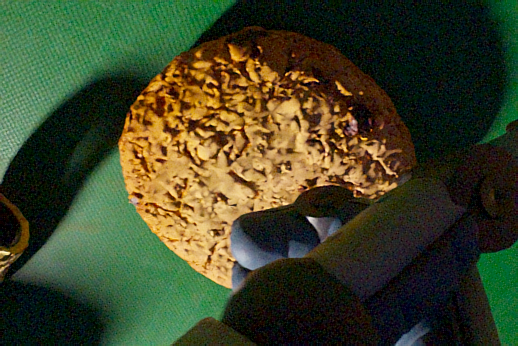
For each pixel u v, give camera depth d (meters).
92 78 0.128
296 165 0.126
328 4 0.121
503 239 0.057
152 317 0.170
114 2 0.119
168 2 0.120
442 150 0.143
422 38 0.126
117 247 0.155
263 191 0.129
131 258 0.157
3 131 0.134
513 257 0.165
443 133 0.140
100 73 0.127
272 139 0.122
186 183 0.129
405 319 0.052
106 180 0.143
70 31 0.122
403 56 0.128
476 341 0.056
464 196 0.057
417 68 0.130
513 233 0.058
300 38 0.117
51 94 0.129
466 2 0.121
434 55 0.128
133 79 0.129
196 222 0.133
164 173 0.127
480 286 0.066
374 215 0.057
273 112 0.119
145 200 0.132
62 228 0.151
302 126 0.121
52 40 0.122
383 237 0.053
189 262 0.145
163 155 0.124
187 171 0.126
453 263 0.054
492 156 0.059
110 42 0.124
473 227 0.056
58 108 0.132
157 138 0.122
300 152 0.124
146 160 0.127
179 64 0.117
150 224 0.138
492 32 0.125
